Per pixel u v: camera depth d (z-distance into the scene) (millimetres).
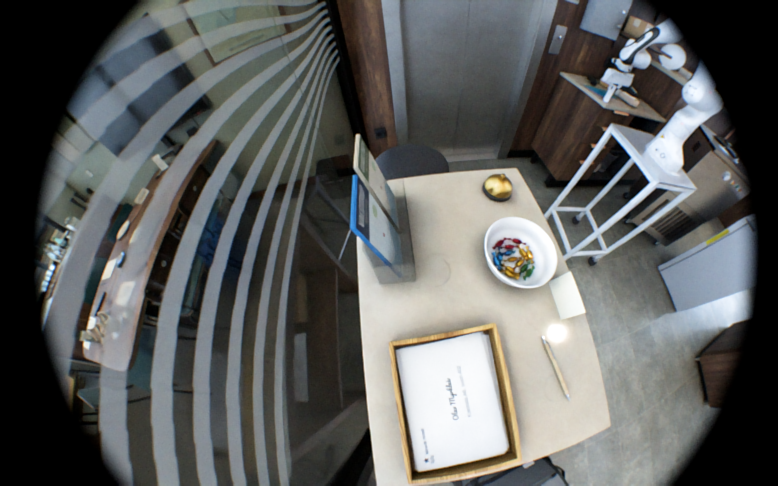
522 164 1786
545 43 860
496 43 977
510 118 1434
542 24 755
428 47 1023
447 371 335
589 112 940
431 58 1091
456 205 519
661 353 882
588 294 1189
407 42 989
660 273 1144
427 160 836
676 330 915
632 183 1574
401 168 827
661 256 1205
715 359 579
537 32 807
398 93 1224
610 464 655
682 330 898
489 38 951
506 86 1262
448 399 313
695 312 919
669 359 843
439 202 527
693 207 783
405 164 836
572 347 339
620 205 1489
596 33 675
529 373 332
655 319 1001
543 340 351
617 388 873
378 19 798
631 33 564
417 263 458
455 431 286
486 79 1222
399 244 464
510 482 531
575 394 296
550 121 1328
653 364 868
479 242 467
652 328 980
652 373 843
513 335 369
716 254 633
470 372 329
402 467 280
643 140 607
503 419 290
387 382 356
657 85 723
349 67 1046
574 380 309
